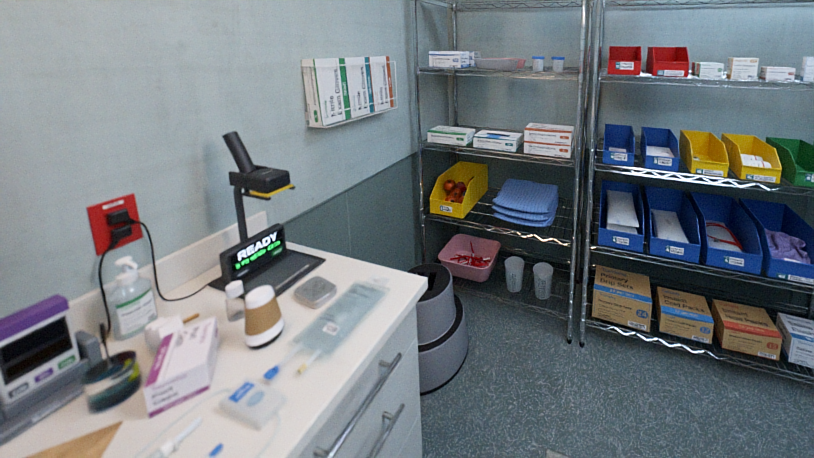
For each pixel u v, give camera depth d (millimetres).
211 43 856
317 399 556
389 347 762
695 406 1353
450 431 1253
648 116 1791
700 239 1490
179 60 794
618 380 1454
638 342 1642
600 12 1348
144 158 744
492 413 1316
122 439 497
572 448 1205
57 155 625
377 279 842
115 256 708
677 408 1344
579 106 1432
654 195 1780
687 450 1204
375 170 1498
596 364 1525
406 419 851
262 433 507
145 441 495
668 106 1753
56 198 627
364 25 1380
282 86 1048
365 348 651
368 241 1480
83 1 645
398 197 1678
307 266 868
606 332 1697
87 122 659
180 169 808
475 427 1267
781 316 1480
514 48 1962
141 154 739
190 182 829
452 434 1243
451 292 1513
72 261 651
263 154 1003
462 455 1180
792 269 1299
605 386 1427
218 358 626
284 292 793
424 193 1921
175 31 784
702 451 1202
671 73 1322
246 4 932
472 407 1337
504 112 2045
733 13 1599
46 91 609
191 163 829
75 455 474
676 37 1691
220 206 898
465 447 1204
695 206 1604
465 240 2099
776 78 1239
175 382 539
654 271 1912
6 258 578
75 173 648
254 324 636
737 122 1666
